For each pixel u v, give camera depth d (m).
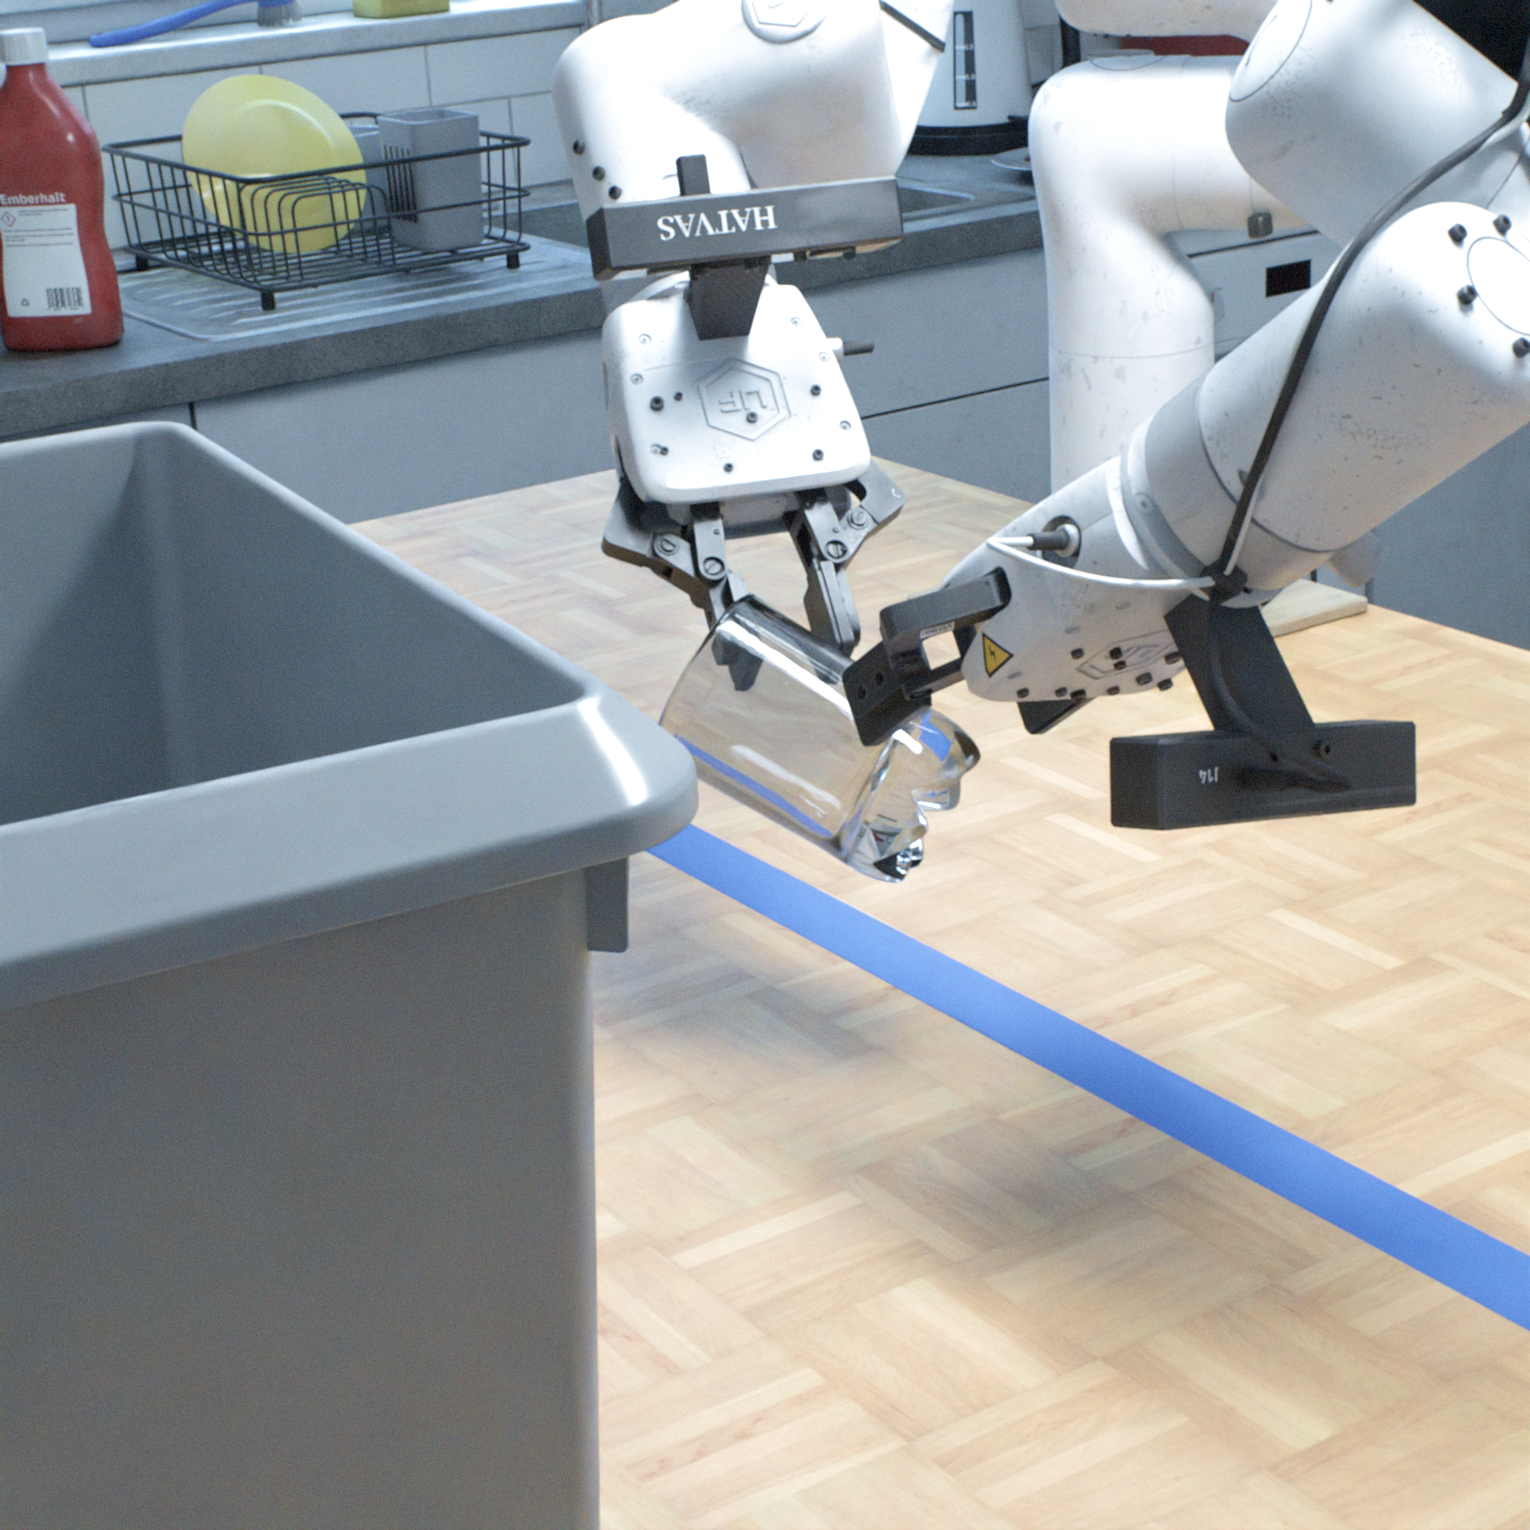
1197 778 0.912
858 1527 0.836
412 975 0.502
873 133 1.255
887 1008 1.174
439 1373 0.534
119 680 0.742
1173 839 1.332
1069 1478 0.854
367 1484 0.535
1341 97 0.876
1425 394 0.849
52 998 0.446
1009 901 1.273
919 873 1.310
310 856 0.465
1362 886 1.267
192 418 2.430
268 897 0.458
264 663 0.680
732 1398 0.905
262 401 2.454
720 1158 1.058
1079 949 1.219
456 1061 0.512
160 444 0.728
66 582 0.729
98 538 0.730
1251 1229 0.987
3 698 0.729
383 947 0.497
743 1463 0.871
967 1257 0.980
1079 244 1.562
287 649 0.661
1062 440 1.618
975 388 2.902
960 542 1.834
